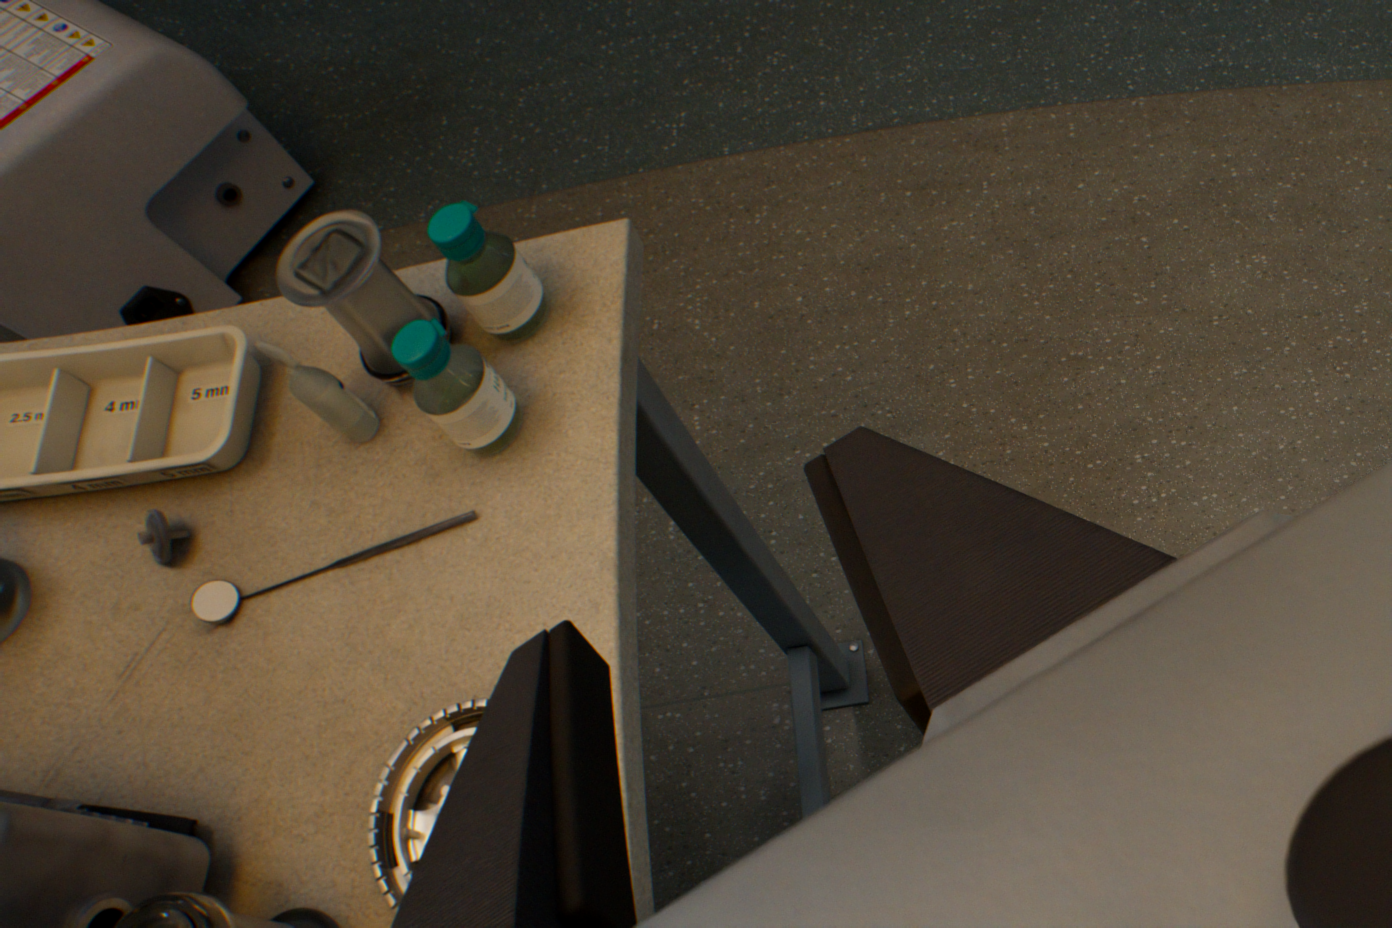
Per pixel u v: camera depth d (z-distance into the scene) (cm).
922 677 5.6
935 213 160.4
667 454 80.0
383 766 53.9
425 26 165.1
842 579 142.7
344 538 57.3
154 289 130.8
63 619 54.0
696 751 134.4
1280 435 154.4
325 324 61.2
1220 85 172.5
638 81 164.2
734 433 147.3
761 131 162.7
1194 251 162.2
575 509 59.2
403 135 157.9
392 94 160.2
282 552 56.6
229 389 56.1
